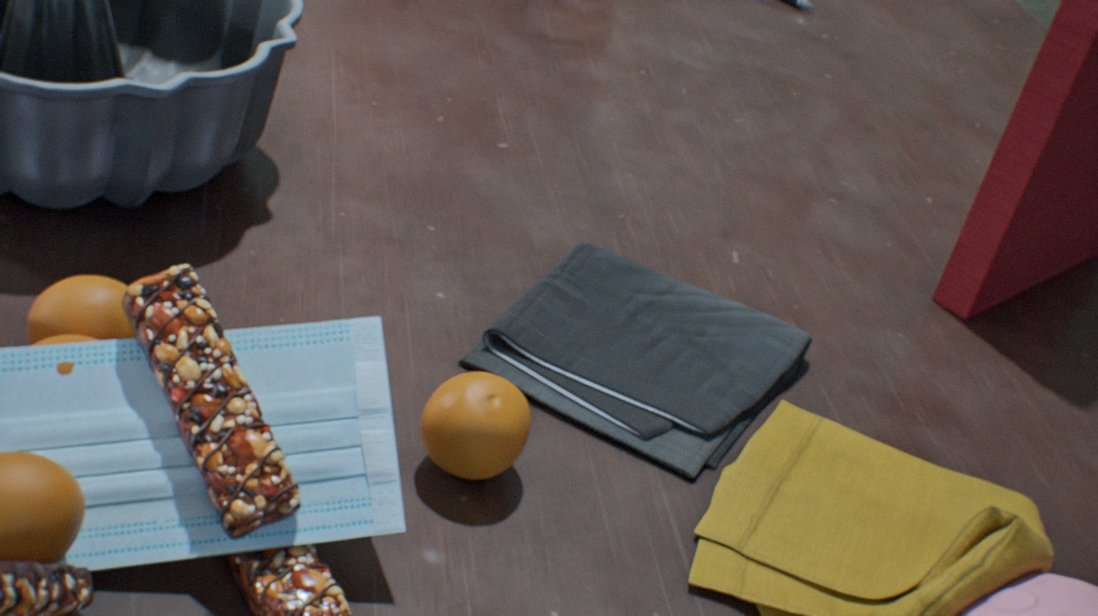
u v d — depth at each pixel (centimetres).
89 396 58.2
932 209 99.7
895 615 58.0
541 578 61.0
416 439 67.0
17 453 52.6
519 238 84.7
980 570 58.4
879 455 73.2
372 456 58.5
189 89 73.1
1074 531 71.8
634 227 88.8
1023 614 57.2
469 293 78.5
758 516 66.4
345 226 81.8
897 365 81.5
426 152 91.4
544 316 75.4
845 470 70.9
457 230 84.0
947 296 87.8
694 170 97.3
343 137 90.8
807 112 109.7
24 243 73.8
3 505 50.7
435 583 59.4
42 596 48.1
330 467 58.1
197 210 79.9
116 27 91.2
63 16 77.4
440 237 82.9
